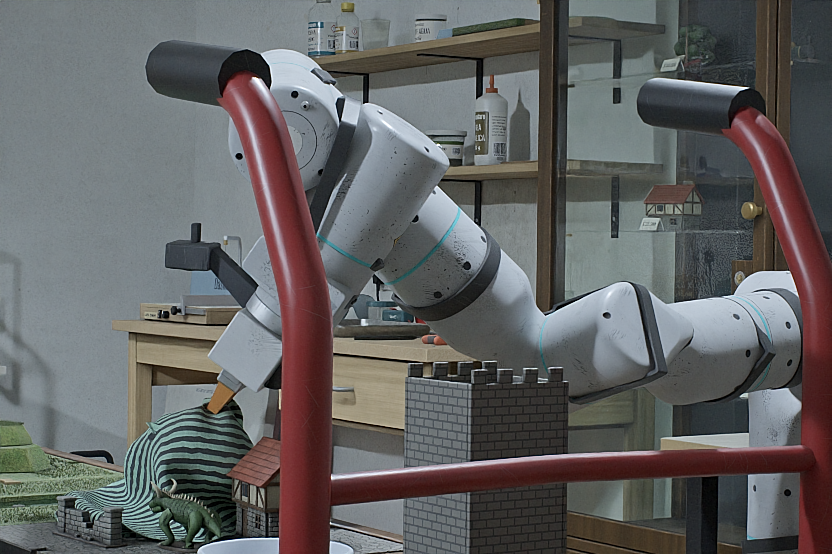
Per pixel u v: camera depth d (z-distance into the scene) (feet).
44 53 17.561
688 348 6.178
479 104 13.549
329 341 3.037
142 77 18.101
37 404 17.586
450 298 5.964
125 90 18.008
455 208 6.036
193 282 18.165
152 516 5.839
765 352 6.362
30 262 17.524
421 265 5.945
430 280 5.964
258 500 5.531
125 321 15.025
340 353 12.244
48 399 17.644
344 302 5.546
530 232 13.830
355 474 3.120
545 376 6.148
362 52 14.451
